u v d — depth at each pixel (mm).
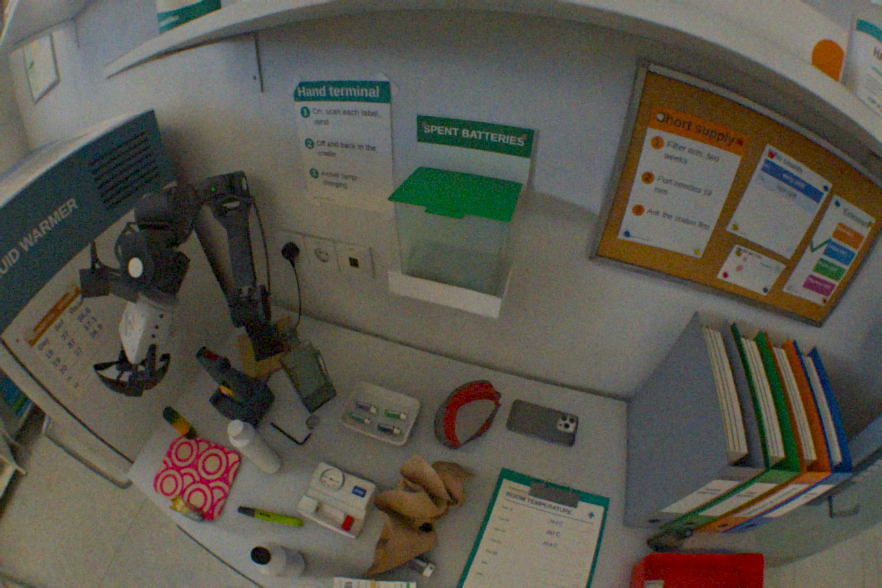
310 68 477
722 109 319
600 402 734
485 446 664
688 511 421
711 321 545
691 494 375
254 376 748
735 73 290
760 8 137
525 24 357
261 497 555
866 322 373
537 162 483
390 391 722
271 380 756
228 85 531
